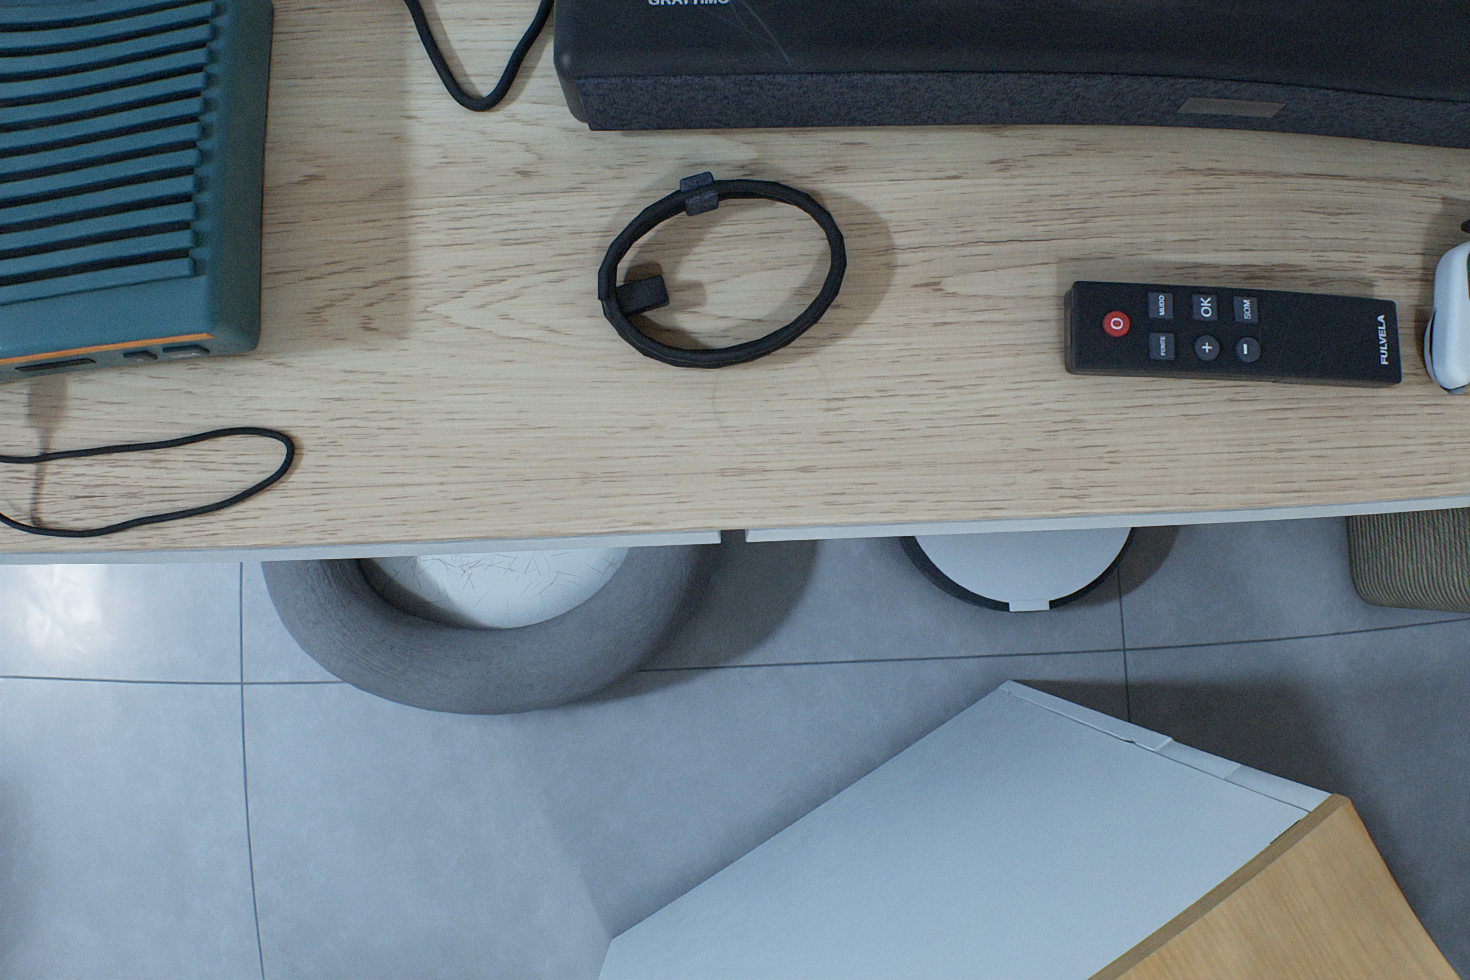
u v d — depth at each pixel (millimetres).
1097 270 471
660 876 1294
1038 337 466
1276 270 472
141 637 1322
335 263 467
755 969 892
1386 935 542
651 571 1188
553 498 454
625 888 1291
